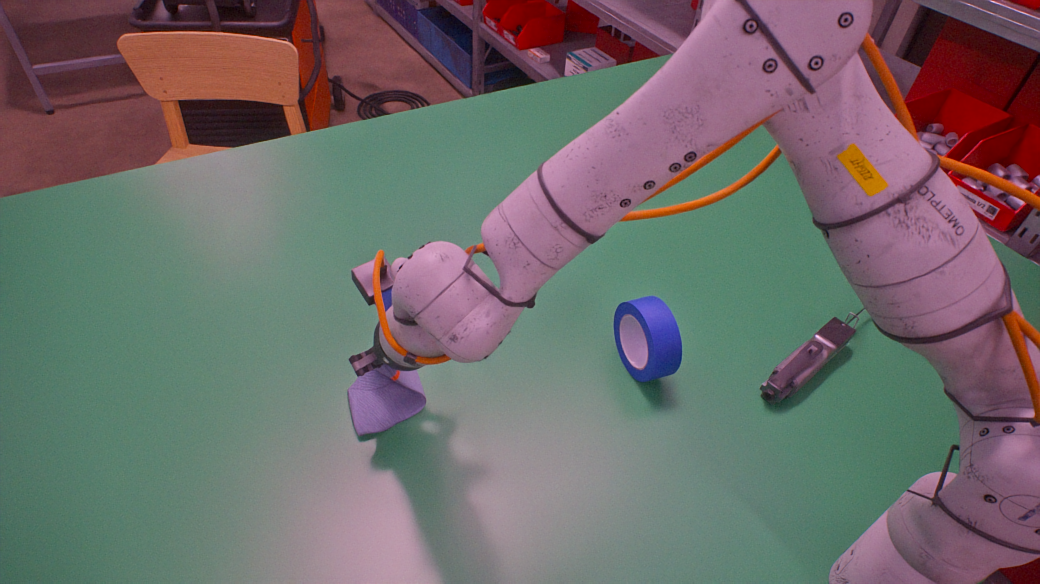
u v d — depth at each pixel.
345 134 1.346
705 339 0.987
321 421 0.835
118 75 3.159
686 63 0.386
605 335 0.979
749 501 0.793
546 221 0.452
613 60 2.344
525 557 0.724
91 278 0.995
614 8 2.037
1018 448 0.486
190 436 0.807
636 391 0.905
